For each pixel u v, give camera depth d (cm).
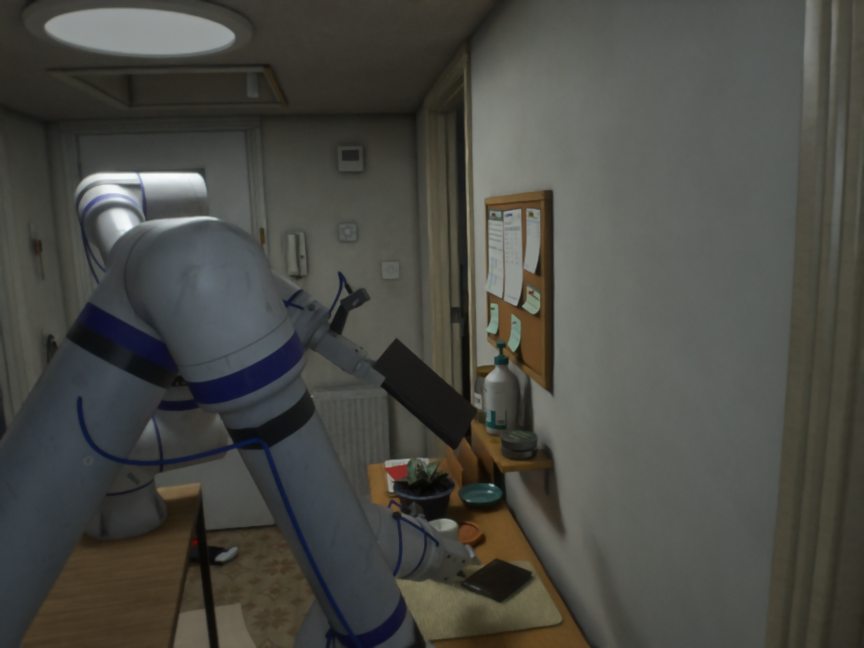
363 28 167.0
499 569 127.4
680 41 72.3
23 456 67.1
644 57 81.1
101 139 291.1
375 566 78.3
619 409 95.1
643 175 83.5
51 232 289.0
